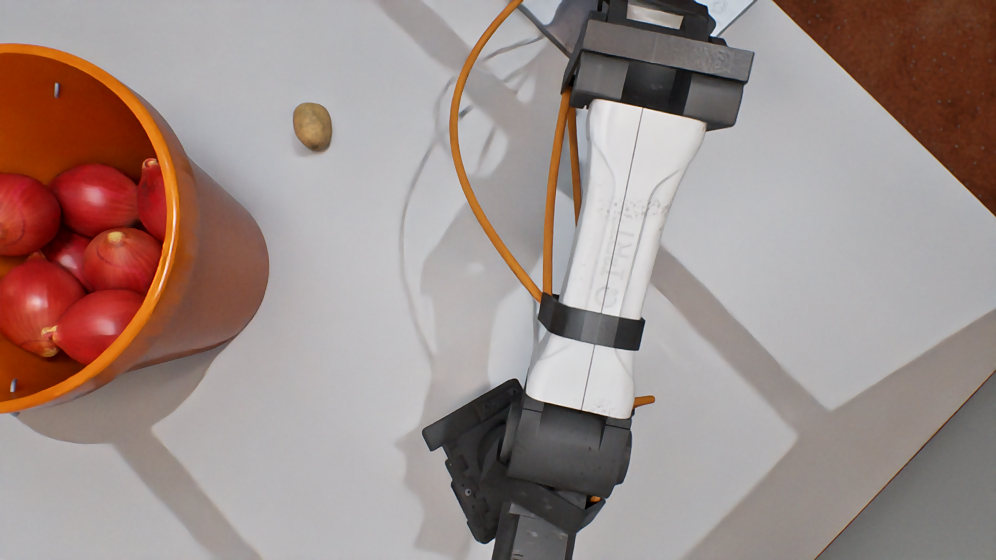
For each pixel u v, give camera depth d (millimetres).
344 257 717
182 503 688
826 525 687
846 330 709
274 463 693
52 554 683
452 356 705
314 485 691
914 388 703
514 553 425
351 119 733
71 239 596
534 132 732
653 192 363
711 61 345
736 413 699
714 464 694
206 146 730
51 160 589
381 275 714
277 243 718
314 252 717
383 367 704
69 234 599
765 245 719
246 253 623
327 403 700
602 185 365
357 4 748
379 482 691
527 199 724
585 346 380
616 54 347
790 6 1625
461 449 546
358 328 708
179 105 734
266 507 688
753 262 717
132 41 742
